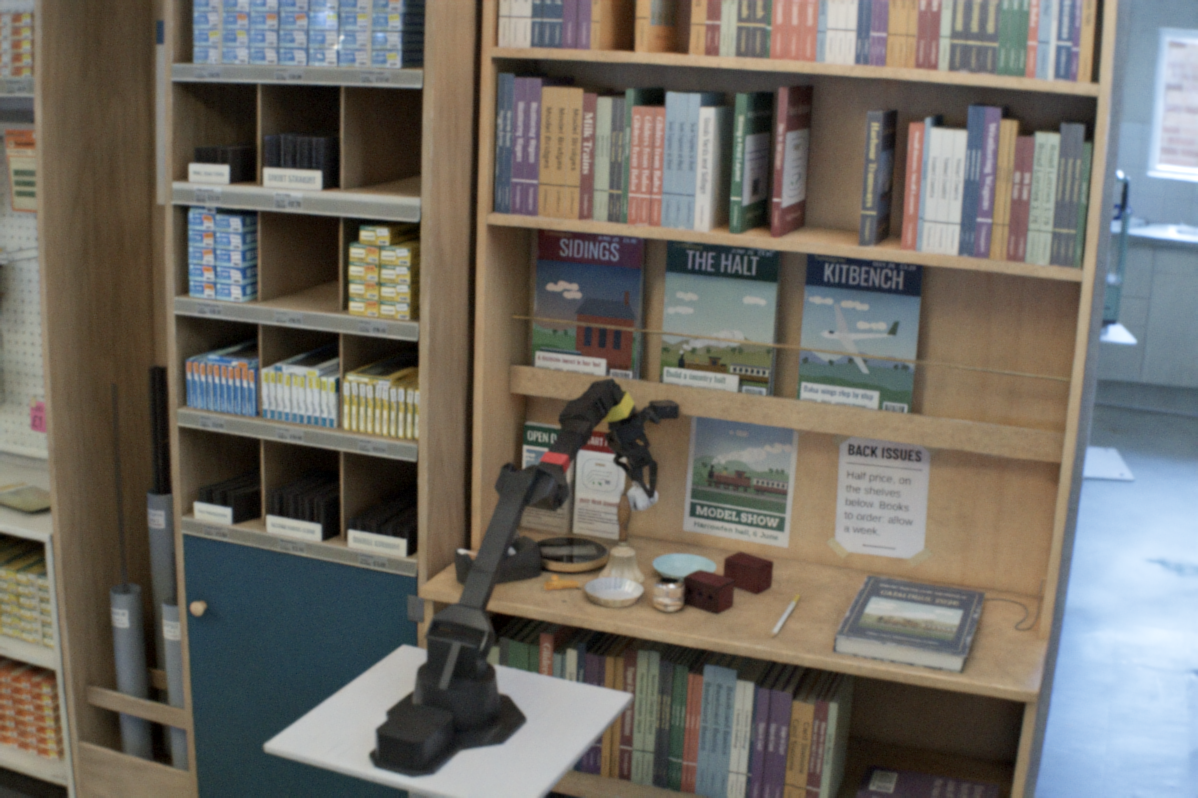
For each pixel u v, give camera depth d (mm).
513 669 2491
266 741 2927
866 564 2783
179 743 3121
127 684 3138
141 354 3201
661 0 2549
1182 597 4812
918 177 2397
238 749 2959
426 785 2094
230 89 2839
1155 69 7441
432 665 2276
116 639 3117
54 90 2803
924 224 2411
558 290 2828
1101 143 2263
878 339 2638
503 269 2765
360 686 2400
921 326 2645
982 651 2429
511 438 2905
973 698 2768
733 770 2595
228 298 2732
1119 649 4381
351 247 2616
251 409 2779
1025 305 2570
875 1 2352
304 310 2667
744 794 2599
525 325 2901
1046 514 2640
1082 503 5798
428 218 2536
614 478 2883
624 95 2687
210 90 2776
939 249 2412
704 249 2711
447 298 2641
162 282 3198
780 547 2836
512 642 2695
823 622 2536
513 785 2106
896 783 2642
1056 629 2690
